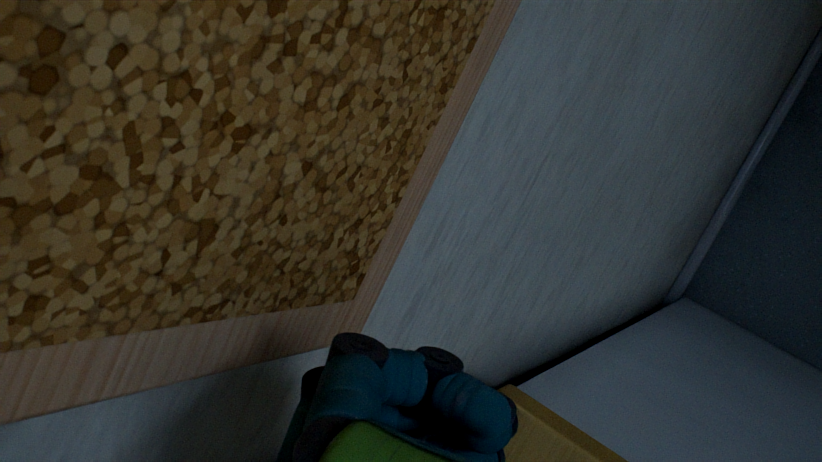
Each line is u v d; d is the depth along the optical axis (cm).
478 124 30.2
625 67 42.5
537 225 43.7
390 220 23.6
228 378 24.3
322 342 24.1
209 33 13.9
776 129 118.6
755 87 86.7
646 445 52.9
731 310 123.9
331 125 18.5
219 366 19.8
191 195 15.6
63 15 11.4
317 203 19.7
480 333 45.1
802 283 119.1
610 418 54.9
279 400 28.0
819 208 118.2
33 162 12.2
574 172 44.5
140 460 22.5
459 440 19.0
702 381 77.3
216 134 15.4
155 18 12.8
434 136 23.4
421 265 32.6
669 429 58.4
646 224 72.8
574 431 46.8
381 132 20.6
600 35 36.6
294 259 20.1
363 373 16.2
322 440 13.7
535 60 31.7
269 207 18.1
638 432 54.7
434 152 23.9
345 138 19.3
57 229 13.3
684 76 55.2
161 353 17.5
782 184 120.7
